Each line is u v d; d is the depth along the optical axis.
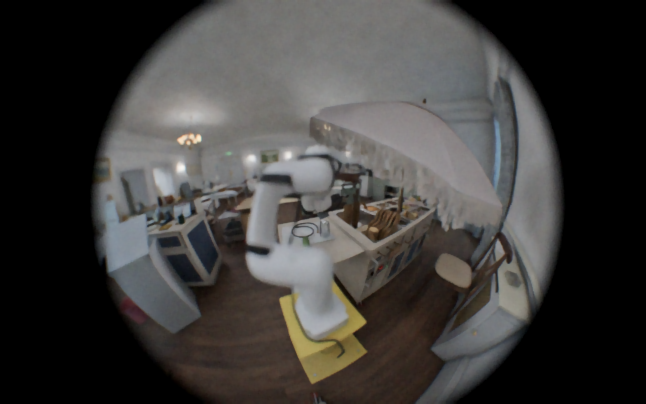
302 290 0.192
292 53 0.908
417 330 0.487
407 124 0.358
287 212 3.185
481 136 1.051
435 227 2.070
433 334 0.391
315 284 0.169
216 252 1.111
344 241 0.692
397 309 0.743
